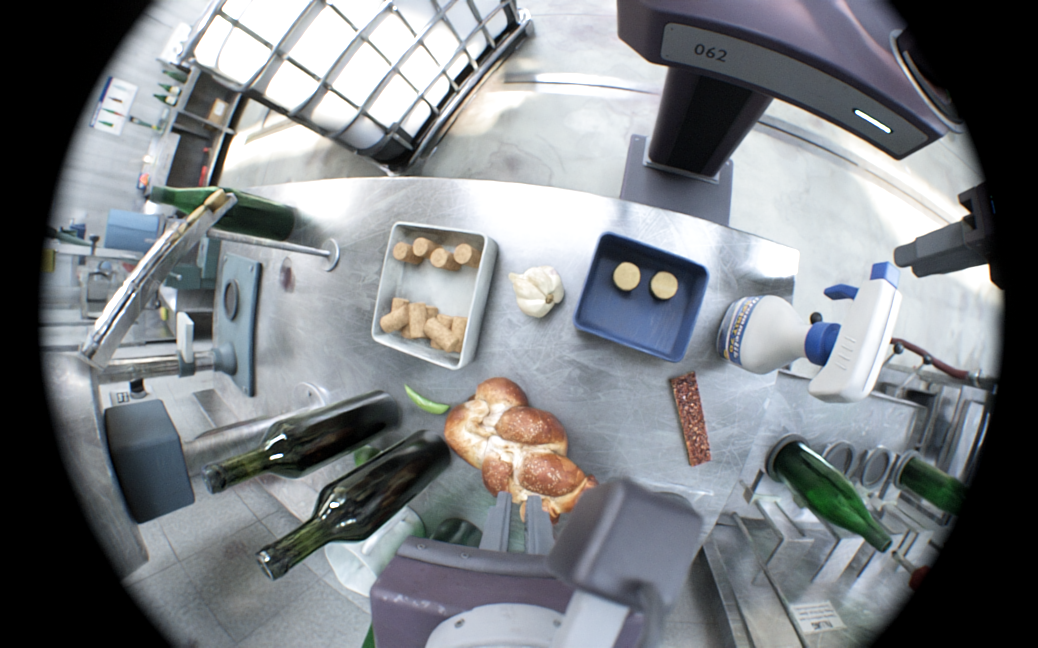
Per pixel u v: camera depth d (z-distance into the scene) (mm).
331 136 905
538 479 304
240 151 2100
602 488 54
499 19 1031
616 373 352
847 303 855
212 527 294
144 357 335
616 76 1128
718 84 424
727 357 282
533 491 310
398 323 380
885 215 750
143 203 1602
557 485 304
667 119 618
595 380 359
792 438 419
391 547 341
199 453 244
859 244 821
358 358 457
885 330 92
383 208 442
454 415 354
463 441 349
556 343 371
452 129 1352
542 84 1225
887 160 709
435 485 422
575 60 1178
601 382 357
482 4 898
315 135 1672
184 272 665
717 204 829
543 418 327
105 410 134
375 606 67
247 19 349
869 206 785
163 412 206
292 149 1755
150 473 148
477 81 1317
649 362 341
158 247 179
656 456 337
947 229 86
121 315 140
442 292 409
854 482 374
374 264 446
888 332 92
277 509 433
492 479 316
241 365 568
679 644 296
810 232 910
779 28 129
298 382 510
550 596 81
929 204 613
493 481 315
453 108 1246
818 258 902
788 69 154
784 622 207
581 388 363
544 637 55
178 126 1685
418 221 423
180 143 1836
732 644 208
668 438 333
